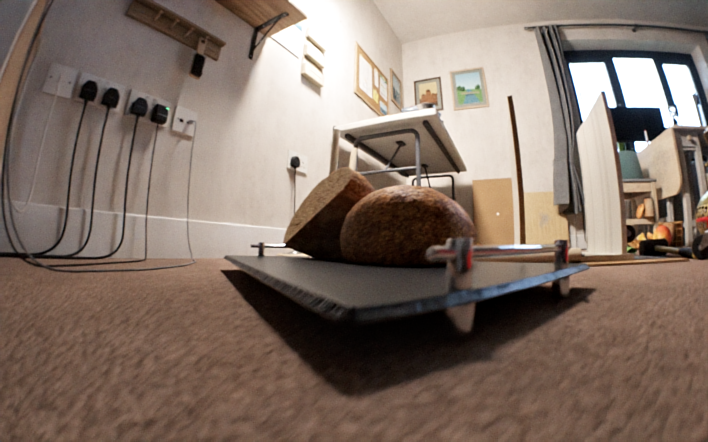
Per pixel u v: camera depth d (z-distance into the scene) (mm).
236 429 65
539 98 2317
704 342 74
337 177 505
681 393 50
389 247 348
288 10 991
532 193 2304
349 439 66
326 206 476
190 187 861
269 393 90
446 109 2732
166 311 183
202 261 736
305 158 1425
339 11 1755
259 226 1137
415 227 337
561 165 2079
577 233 2115
